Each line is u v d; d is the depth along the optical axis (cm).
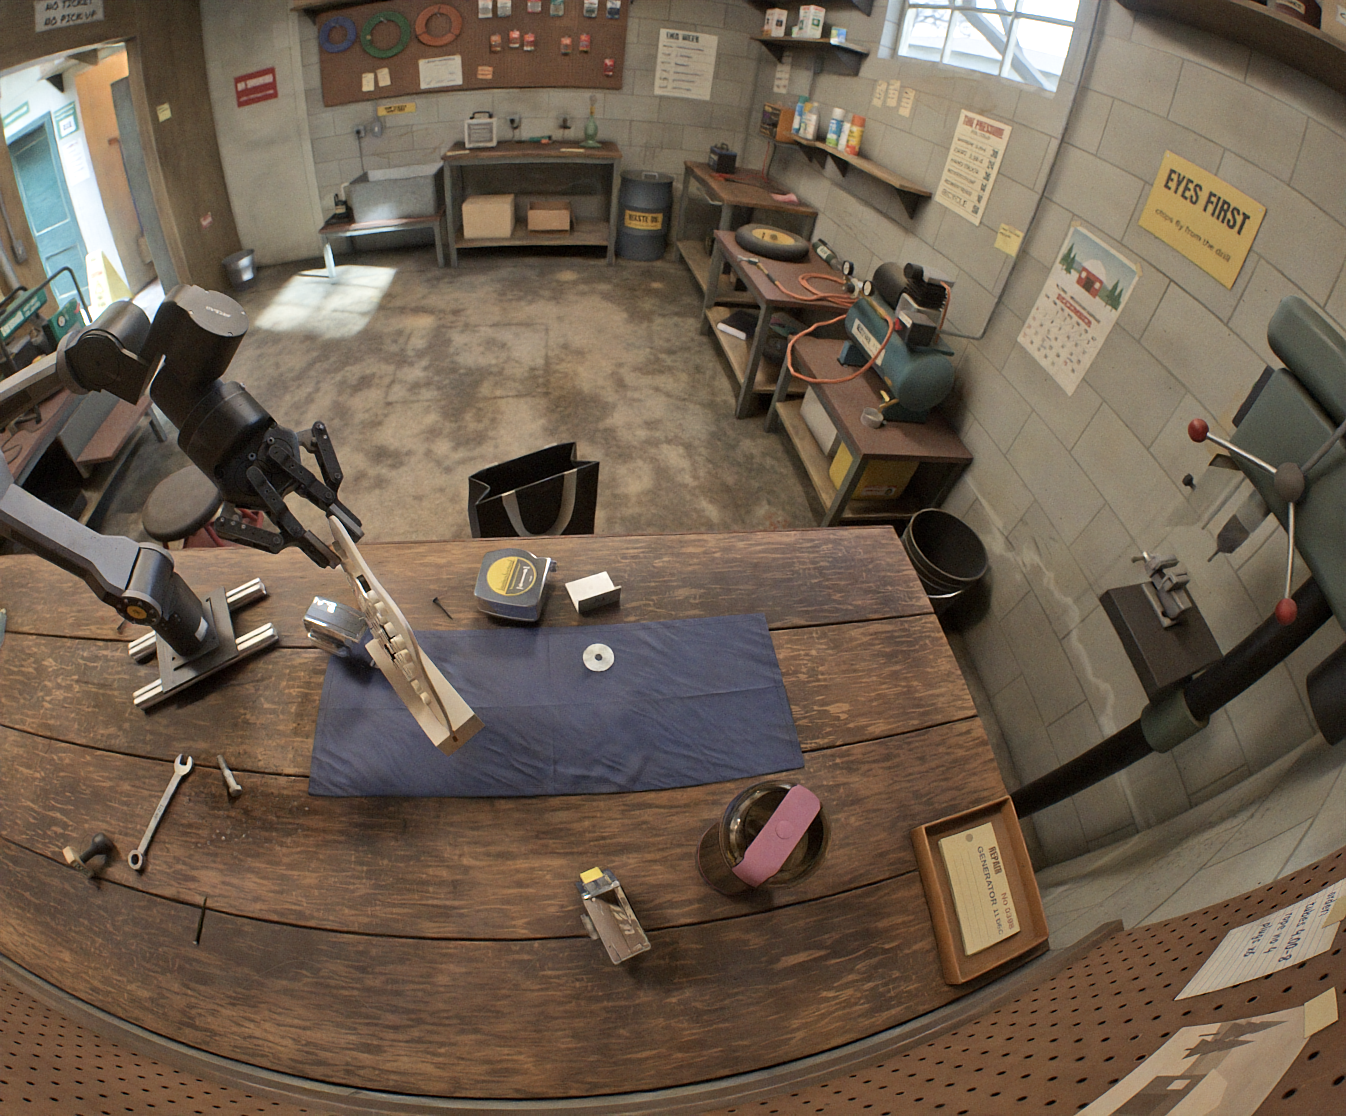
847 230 235.0
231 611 64.8
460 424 234.5
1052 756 128.7
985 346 157.1
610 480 217.4
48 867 35.6
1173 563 63.1
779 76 270.5
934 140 156.9
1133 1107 6.9
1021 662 147.2
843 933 45.9
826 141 213.8
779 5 243.8
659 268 369.8
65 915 32.7
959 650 175.1
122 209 300.4
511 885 48.2
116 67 215.4
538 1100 33.8
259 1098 21.0
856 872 50.3
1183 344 80.8
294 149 299.7
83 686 53.2
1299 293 43.5
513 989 41.1
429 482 209.7
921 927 45.6
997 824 52.6
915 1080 22.0
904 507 195.6
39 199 242.9
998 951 41.9
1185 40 42.3
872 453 163.8
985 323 151.6
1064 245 112.7
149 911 37.6
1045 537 137.8
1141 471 100.2
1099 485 115.4
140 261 346.7
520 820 52.9
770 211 322.5
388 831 50.2
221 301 33.0
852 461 172.0
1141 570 101.3
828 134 210.5
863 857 51.5
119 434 162.6
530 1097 33.6
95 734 49.4
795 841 37.8
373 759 55.1
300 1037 33.5
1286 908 11.0
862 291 165.8
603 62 289.9
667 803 55.4
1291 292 45.7
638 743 59.6
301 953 39.7
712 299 285.9
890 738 61.3
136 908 37.2
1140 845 73.4
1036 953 41.3
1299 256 40.3
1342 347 21.8
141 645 57.1
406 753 56.1
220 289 329.0
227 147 280.7
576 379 263.2
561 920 46.3
